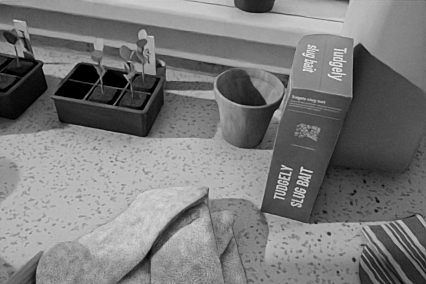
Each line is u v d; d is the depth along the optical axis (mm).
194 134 548
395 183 502
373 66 419
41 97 588
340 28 546
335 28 545
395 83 430
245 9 564
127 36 628
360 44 412
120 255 386
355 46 420
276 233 435
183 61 658
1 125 538
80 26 633
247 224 442
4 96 514
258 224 443
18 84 531
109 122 529
